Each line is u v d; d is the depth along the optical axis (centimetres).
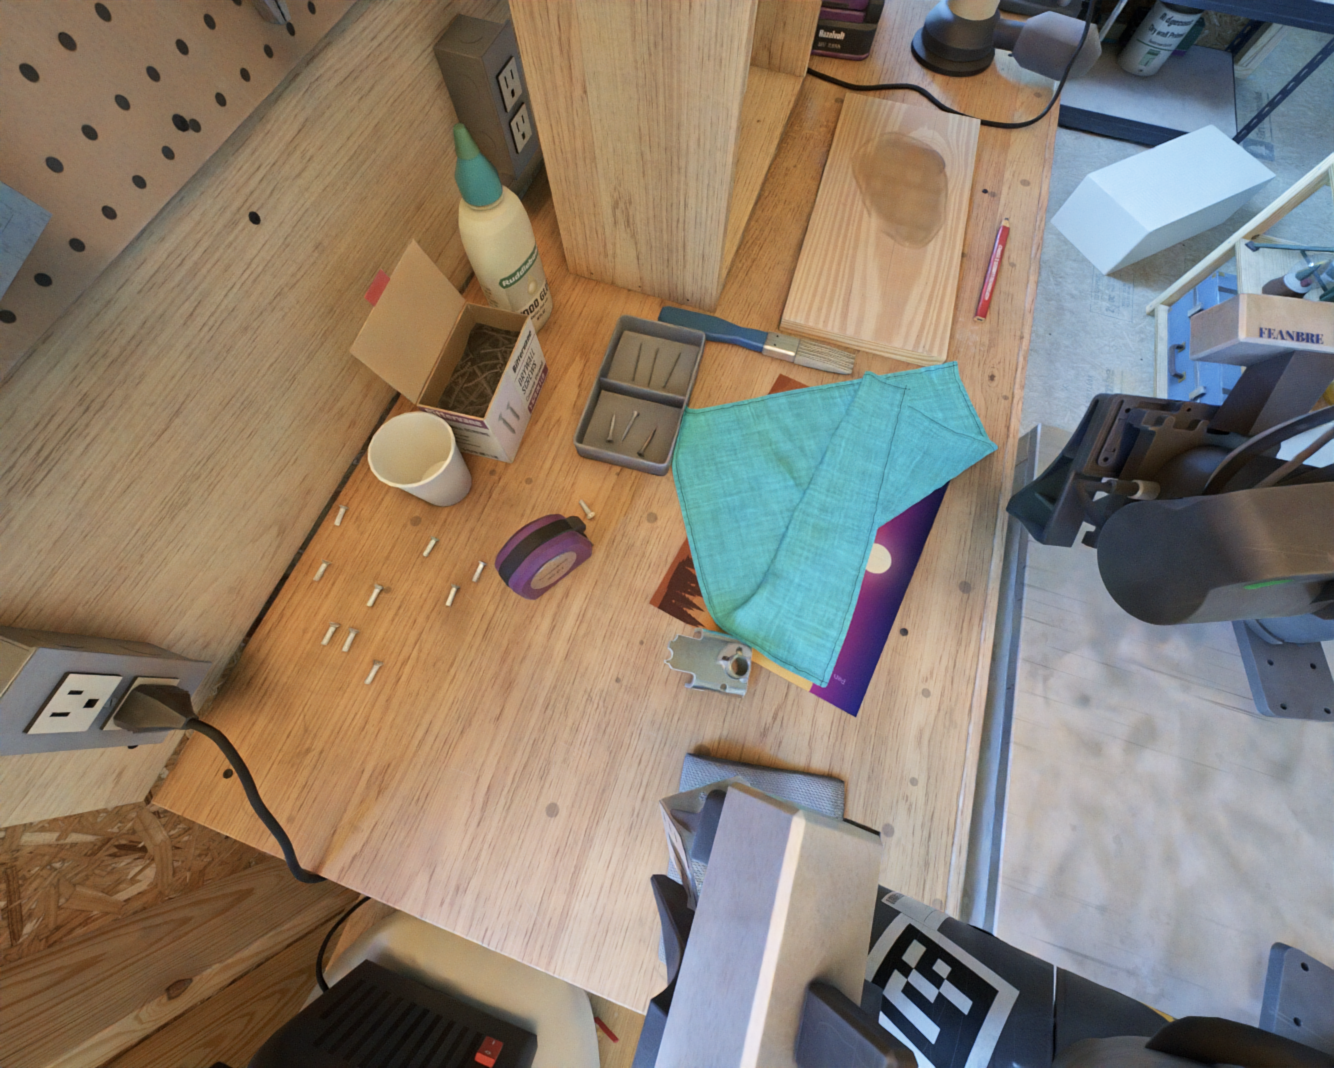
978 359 55.5
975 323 57.1
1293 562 18.0
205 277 32.8
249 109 31.7
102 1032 45.5
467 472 48.2
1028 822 42.8
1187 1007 38.7
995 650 51.5
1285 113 207.7
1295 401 25.0
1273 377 24.8
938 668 44.4
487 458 50.8
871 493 49.5
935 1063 11.7
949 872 39.4
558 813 40.3
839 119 65.7
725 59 35.0
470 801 40.5
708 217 46.5
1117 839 42.5
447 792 40.7
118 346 29.6
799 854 9.0
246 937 62.7
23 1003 45.4
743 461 50.7
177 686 34.5
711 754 41.9
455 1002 56.2
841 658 44.5
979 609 46.2
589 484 50.0
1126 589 23.6
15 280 24.5
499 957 61.5
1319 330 23.7
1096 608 49.0
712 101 37.6
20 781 31.7
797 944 8.6
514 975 60.8
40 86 23.4
